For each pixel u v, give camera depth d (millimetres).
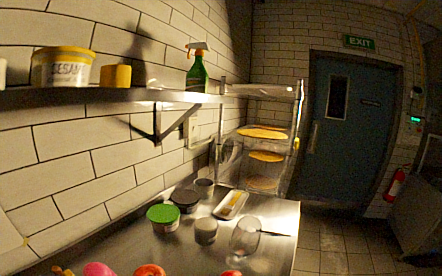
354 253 944
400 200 1031
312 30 1212
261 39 1461
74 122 330
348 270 767
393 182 1051
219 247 454
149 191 631
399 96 970
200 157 989
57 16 185
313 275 827
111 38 350
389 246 841
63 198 308
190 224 565
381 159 1238
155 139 624
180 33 598
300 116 1501
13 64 148
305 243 1238
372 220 1279
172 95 294
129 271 305
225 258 405
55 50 136
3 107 69
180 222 572
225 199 748
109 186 454
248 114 1724
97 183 413
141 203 594
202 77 516
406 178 1042
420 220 601
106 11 293
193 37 685
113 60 385
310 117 1456
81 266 263
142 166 583
